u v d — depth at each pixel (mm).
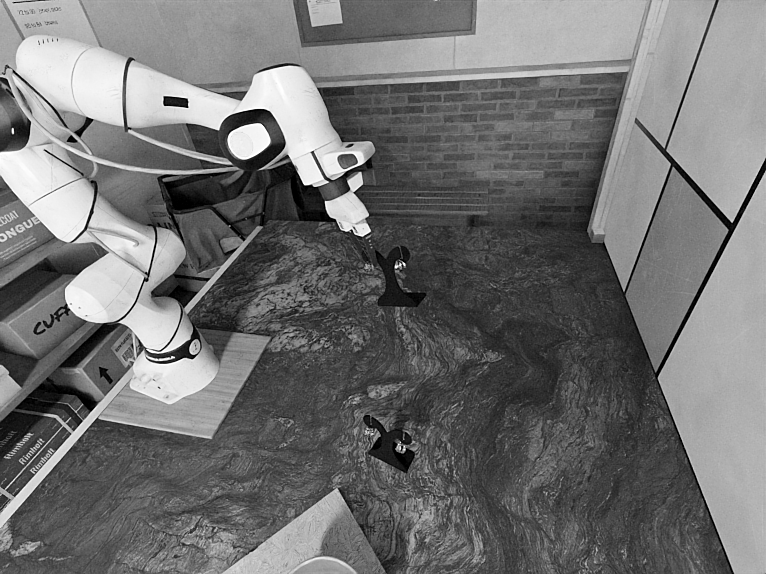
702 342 742
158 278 843
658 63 1012
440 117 2510
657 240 954
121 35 2333
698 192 789
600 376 933
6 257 1488
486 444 826
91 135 2182
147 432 921
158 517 768
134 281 788
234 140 609
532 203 2739
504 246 1392
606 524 692
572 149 2470
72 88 594
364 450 839
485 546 682
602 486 742
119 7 2311
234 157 622
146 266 812
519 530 696
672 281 869
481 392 927
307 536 712
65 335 1730
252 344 1104
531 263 1301
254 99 595
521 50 2331
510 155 2570
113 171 2327
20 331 1563
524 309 1134
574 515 707
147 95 629
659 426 824
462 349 1036
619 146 1204
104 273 755
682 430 791
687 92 857
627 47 2224
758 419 588
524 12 2219
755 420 594
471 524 710
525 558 663
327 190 661
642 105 1097
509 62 2380
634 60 1069
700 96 804
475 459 803
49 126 658
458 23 2301
